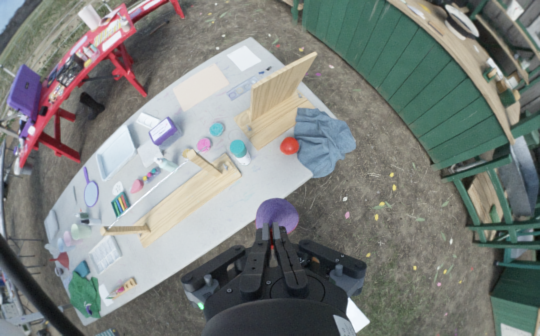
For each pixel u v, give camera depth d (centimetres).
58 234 68.4
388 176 141.3
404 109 135.5
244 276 10.4
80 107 178.4
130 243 66.9
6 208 156.0
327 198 140.6
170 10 208.1
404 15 78.3
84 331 113.1
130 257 65.6
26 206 152.7
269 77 42.8
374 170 143.3
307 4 140.1
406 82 116.4
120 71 130.1
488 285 104.9
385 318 115.5
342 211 137.9
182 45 183.6
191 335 119.3
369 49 126.2
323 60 168.3
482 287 106.2
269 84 46.1
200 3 205.4
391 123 151.4
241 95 78.5
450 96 87.5
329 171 72.5
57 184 155.8
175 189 71.1
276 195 69.0
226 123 75.9
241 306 6.4
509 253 91.4
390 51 110.1
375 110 154.6
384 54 117.0
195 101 78.8
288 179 70.0
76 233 62.3
